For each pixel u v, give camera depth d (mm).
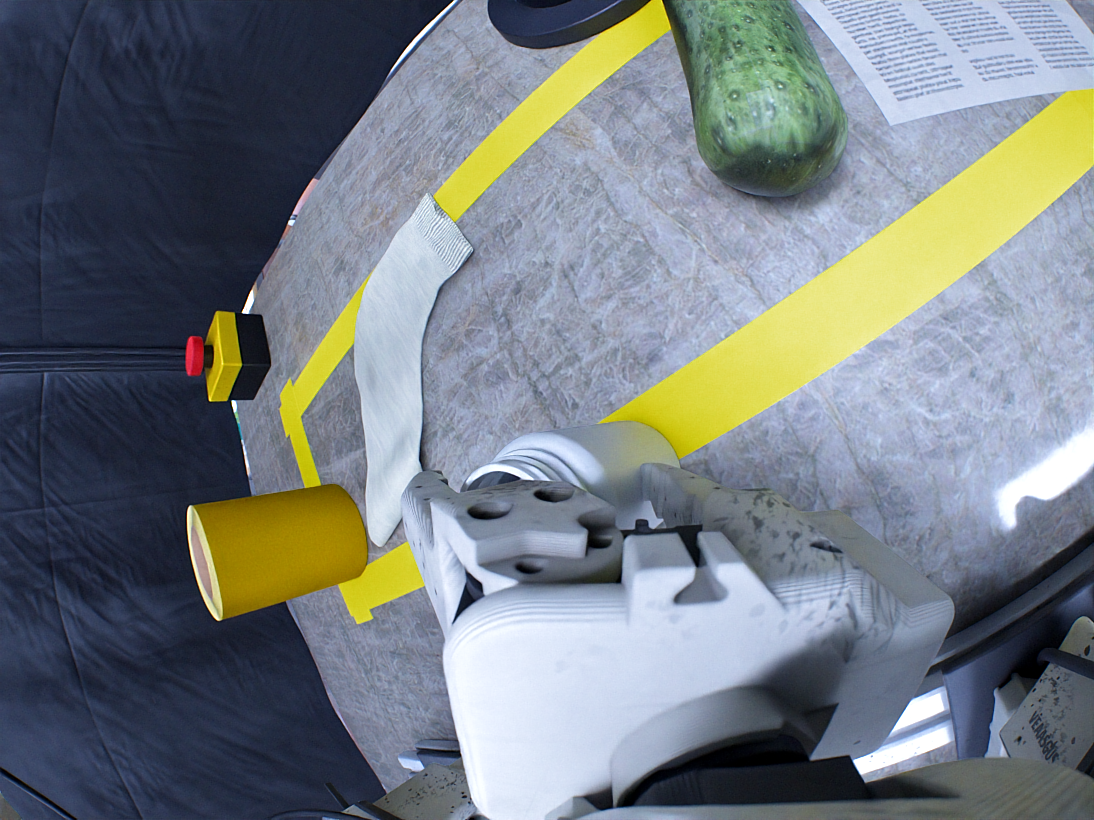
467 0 225
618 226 178
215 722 267
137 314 333
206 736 253
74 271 238
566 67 185
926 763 98
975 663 74
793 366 142
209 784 224
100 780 146
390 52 258
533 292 204
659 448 155
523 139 203
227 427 439
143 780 180
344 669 340
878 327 122
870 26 100
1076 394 74
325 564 262
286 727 321
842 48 110
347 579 290
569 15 168
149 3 110
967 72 79
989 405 99
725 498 55
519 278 208
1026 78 61
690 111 154
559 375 198
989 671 70
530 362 206
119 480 308
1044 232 76
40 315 235
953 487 107
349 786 314
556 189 194
